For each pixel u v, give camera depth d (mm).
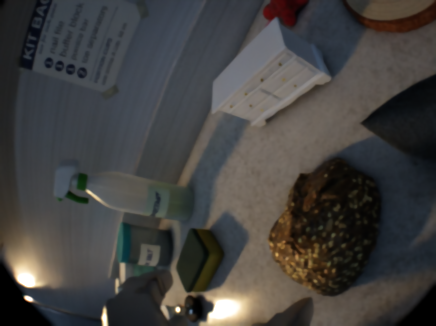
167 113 437
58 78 342
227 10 383
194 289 294
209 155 414
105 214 512
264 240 243
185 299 324
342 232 135
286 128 265
